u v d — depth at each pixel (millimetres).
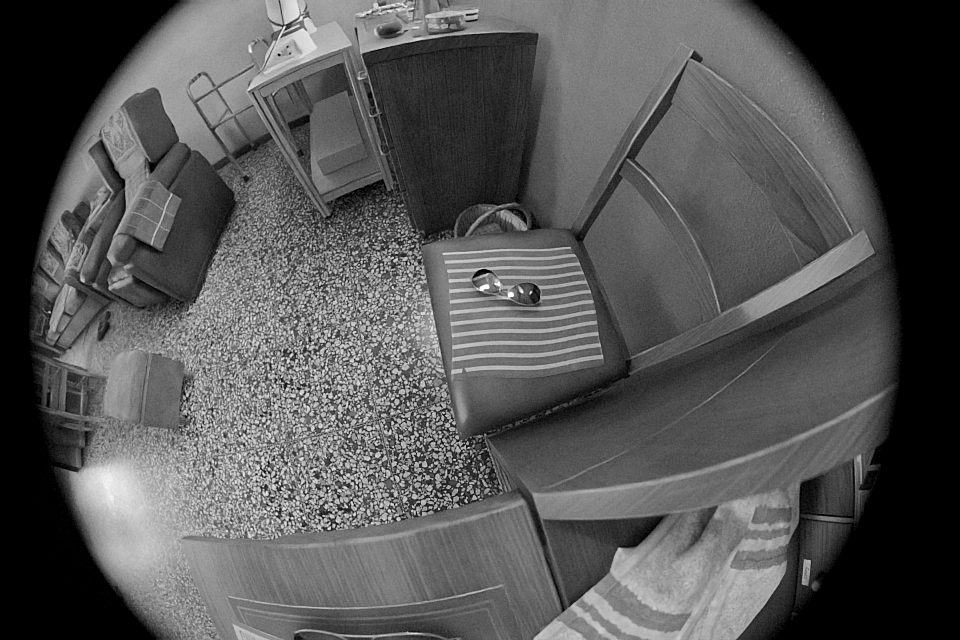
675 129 326
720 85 174
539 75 608
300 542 150
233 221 1289
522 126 732
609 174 423
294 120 1558
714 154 278
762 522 92
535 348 479
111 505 644
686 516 135
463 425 460
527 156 927
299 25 471
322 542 149
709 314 300
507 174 924
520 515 154
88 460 720
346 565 142
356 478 835
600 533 145
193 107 984
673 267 475
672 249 461
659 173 414
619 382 821
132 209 590
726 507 121
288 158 831
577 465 181
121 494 694
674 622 87
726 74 175
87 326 1153
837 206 94
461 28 428
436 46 437
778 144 144
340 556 144
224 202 1204
